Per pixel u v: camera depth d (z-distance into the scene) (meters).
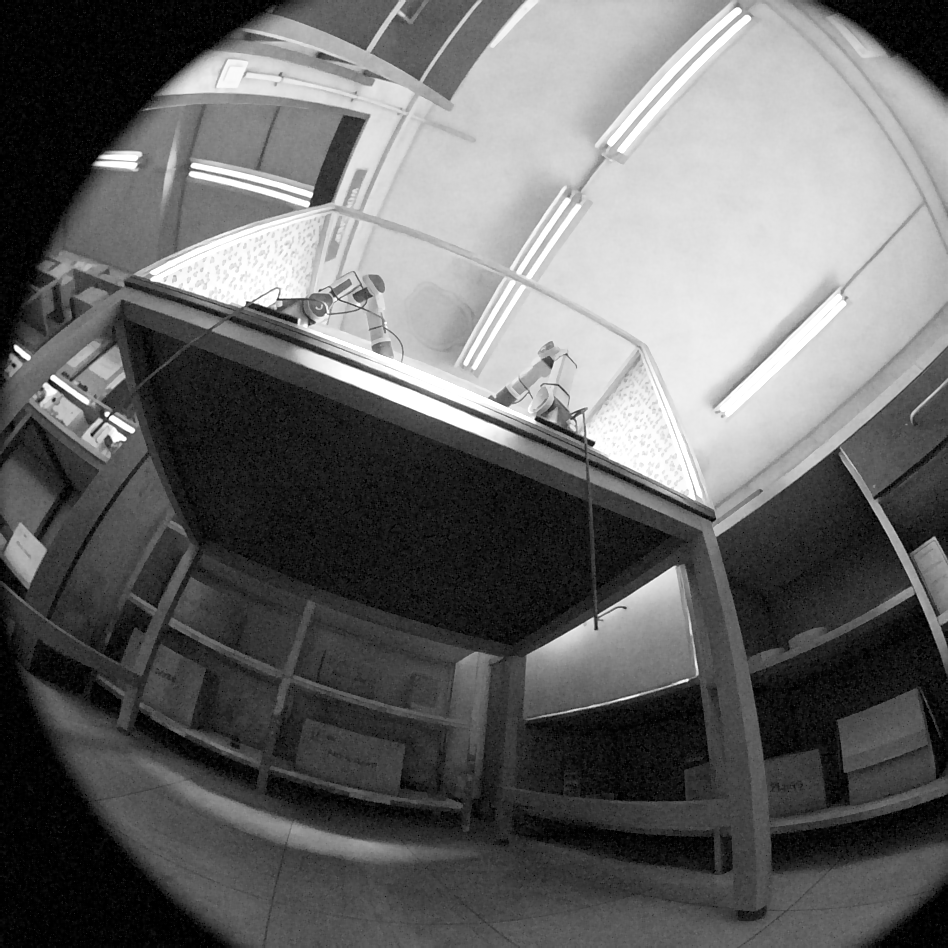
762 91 1.013
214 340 0.400
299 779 0.787
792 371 2.490
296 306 0.533
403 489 0.720
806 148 1.226
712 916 0.264
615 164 1.555
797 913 0.189
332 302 0.637
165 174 0.905
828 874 0.266
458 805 1.019
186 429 0.587
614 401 1.490
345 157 1.019
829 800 0.445
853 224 1.516
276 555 0.976
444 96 0.761
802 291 1.991
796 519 0.870
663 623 0.969
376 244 1.907
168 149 0.763
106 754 0.234
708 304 2.188
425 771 1.328
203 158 1.068
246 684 1.106
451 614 1.176
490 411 0.591
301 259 0.975
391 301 2.229
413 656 1.663
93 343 1.099
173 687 0.704
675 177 1.574
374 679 1.248
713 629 0.595
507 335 2.456
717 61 0.927
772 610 1.161
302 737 0.917
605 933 0.265
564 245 1.968
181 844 0.170
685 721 1.254
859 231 1.538
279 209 1.584
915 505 0.566
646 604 1.064
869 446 0.595
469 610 1.141
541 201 1.755
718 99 1.132
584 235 1.913
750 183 1.513
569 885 0.488
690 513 0.737
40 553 0.433
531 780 1.194
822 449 0.713
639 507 0.670
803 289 1.978
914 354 1.996
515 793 0.906
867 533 0.922
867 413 0.619
